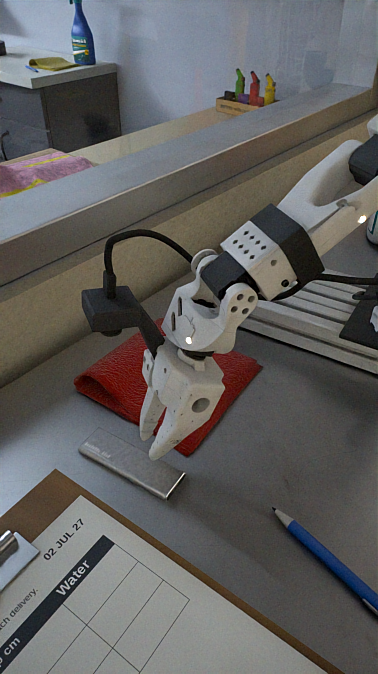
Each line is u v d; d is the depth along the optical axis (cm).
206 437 47.8
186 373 36.8
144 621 34.4
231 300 33.7
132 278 67.7
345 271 72.4
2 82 202.2
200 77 188.8
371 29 104.9
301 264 34.4
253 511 41.5
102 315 34.4
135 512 41.4
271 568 37.7
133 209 66.2
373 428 48.7
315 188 36.2
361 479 44.0
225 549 38.9
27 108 199.7
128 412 49.6
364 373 55.0
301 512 41.5
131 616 34.6
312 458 45.8
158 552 38.2
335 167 36.6
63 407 50.9
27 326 56.6
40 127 200.1
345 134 102.5
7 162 110.6
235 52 175.1
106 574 36.9
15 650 33.0
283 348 58.4
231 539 39.6
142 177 67.5
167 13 185.2
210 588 36.1
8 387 53.2
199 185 75.3
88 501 41.7
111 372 51.3
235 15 169.0
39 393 52.5
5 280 54.9
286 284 34.7
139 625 34.2
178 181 71.2
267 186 86.2
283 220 34.5
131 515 41.2
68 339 62.6
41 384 53.6
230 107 164.2
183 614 34.7
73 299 60.6
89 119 212.3
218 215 78.0
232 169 80.5
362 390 52.9
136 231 36.4
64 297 59.3
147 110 212.9
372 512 41.5
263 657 32.7
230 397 51.5
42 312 57.6
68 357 57.2
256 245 34.6
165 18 186.7
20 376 58.8
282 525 40.5
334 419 49.6
